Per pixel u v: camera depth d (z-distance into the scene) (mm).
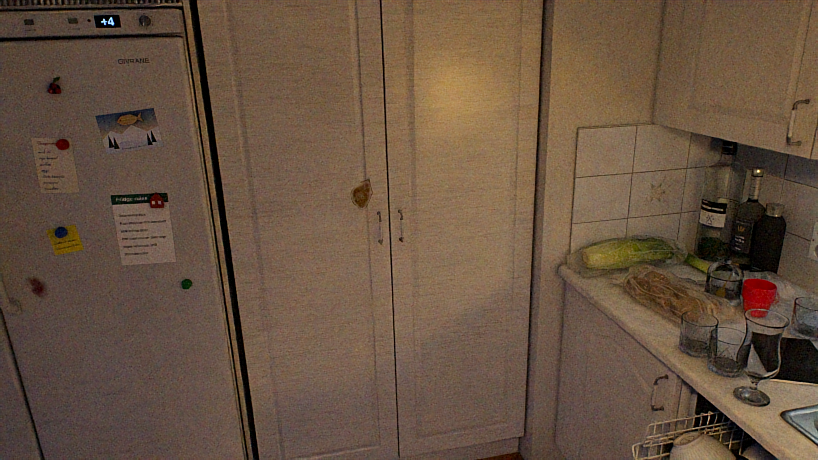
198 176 1613
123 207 1594
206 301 1729
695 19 1613
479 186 1864
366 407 2034
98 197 1572
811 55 1273
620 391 1685
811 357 1361
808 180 1680
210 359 1790
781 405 1202
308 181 1739
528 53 1763
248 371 1892
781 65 1351
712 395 1257
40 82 1457
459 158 1820
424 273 1919
